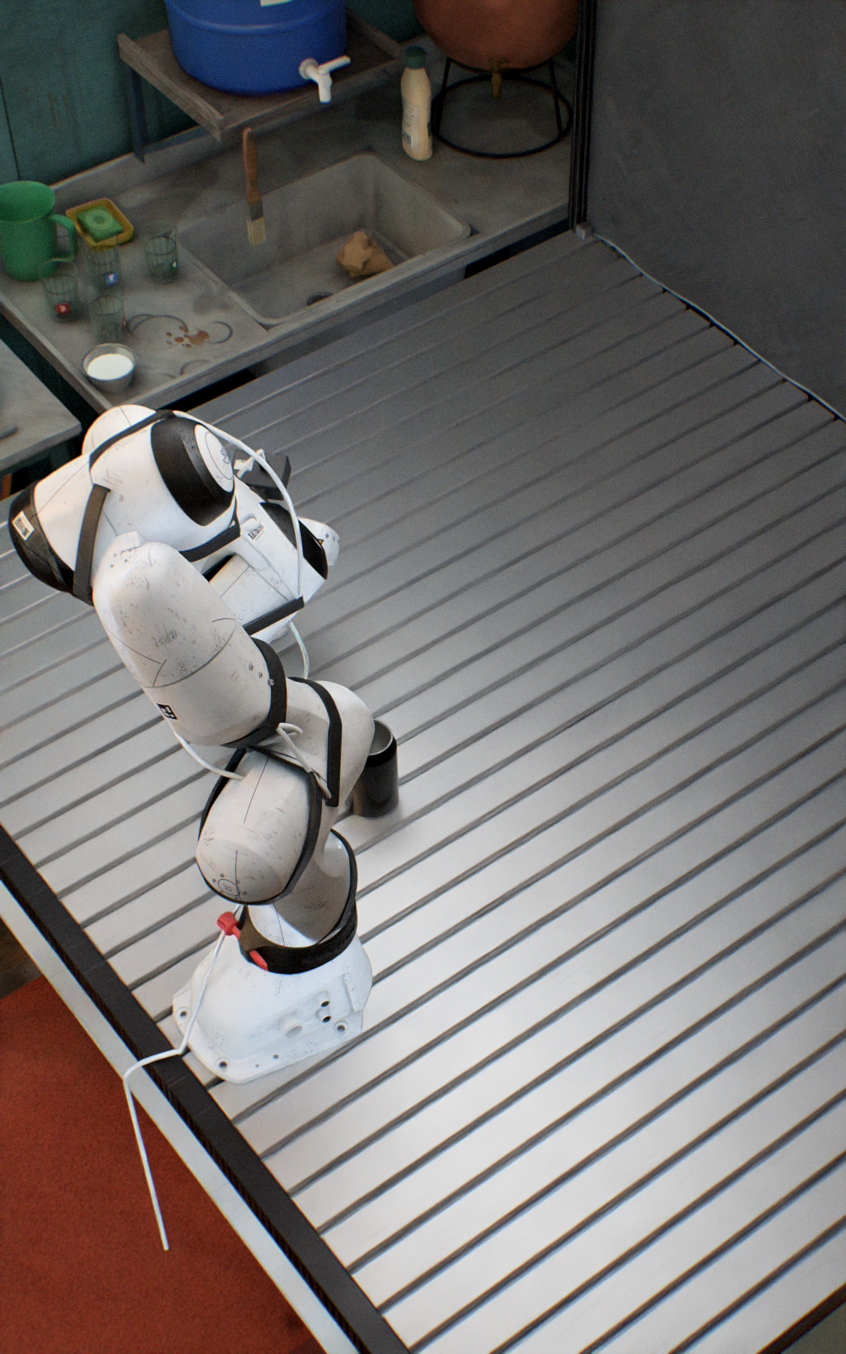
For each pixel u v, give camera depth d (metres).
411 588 2.652
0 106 3.196
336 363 2.956
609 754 2.464
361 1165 2.101
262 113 3.087
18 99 3.209
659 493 2.768
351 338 2.993
